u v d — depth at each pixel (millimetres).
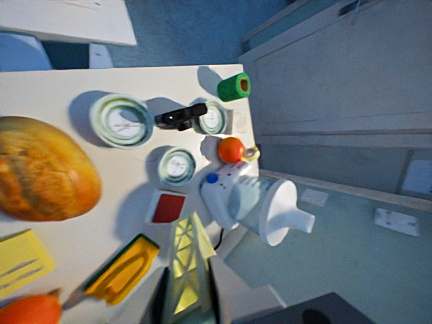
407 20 817
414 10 791
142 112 269
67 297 243
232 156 384
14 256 192
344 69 1062
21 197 152
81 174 182
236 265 431
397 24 844
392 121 999
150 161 304
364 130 1150
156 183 319
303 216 282
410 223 413
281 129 1590
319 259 394
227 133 448
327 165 1576
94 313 274
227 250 465
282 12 1281
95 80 229
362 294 314
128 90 260
